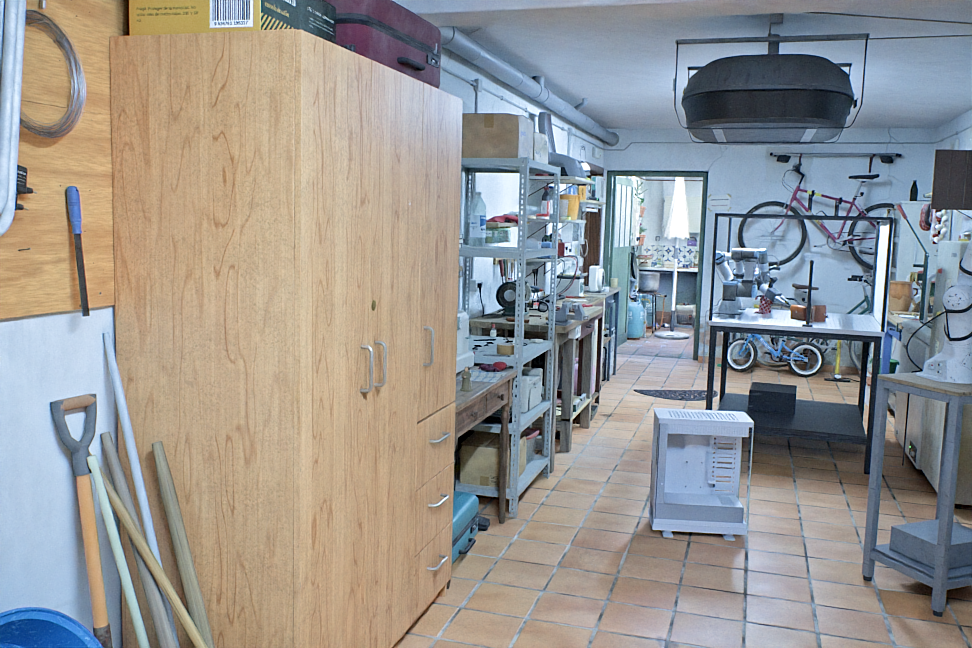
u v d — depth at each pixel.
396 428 2.784
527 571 3.689
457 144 3.179
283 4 2.230
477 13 3.443
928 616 3.367
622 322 10.554
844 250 8.582
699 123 3.941
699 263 9.407
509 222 5.419
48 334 2.117
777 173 8.958
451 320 3.233
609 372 8.104
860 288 8.838
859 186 8.443
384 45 2.702
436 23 3.641
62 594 2.213
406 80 2.692
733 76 3.719
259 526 2.242
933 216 6.595
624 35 4.736
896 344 7.602
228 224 2.178
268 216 2.143
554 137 7.161
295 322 2.153
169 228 2.230
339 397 2.380
